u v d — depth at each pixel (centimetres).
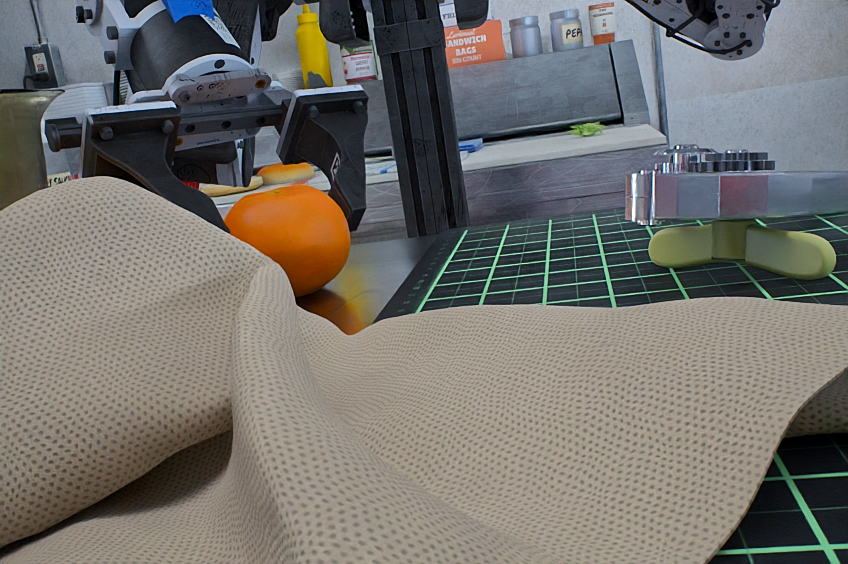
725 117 195.8
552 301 32.3
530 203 125.9
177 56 43.4
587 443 17.6
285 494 13.2
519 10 197.6
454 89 168.8
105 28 46.2
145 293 22.5
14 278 21.3
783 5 188.1
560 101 157.2
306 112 45.1
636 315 21.0
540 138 153.3
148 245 23.4
